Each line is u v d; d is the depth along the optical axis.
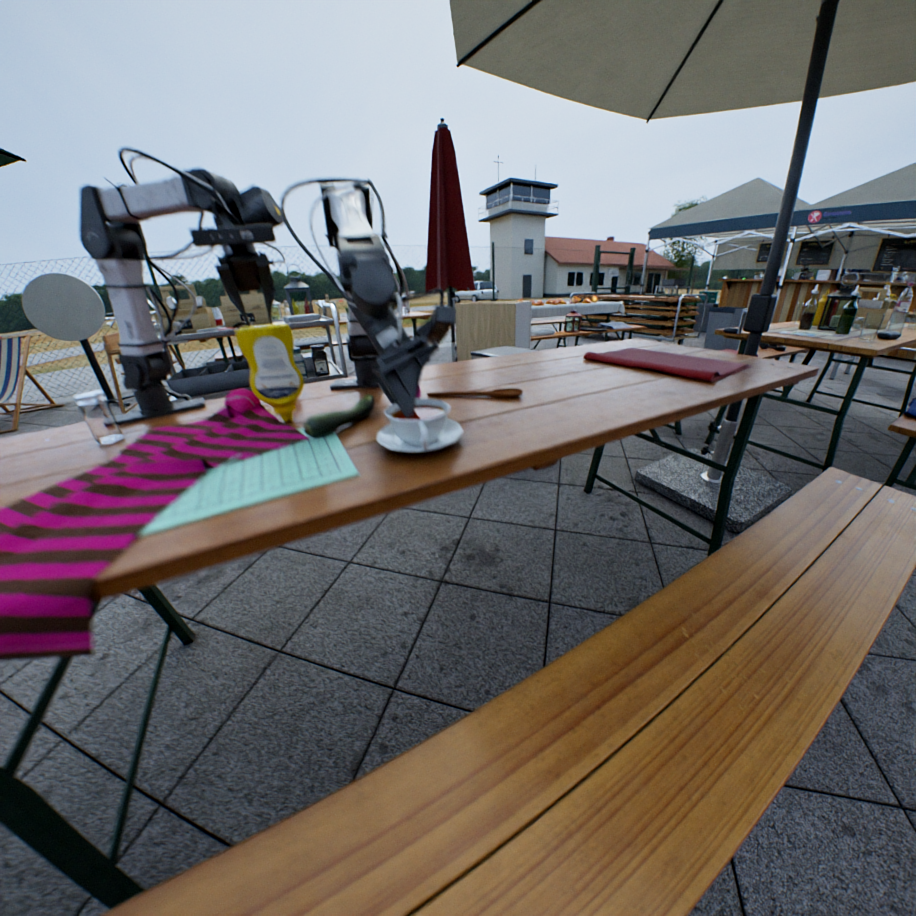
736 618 0.555
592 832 0.332
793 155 1.101
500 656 0.988
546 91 1.800
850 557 0.658
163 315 1.616
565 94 1.838
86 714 0.831
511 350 2.084
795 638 0.512
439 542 1.454
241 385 1.761
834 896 0.512
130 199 0.561
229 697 0.888
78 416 3.394
